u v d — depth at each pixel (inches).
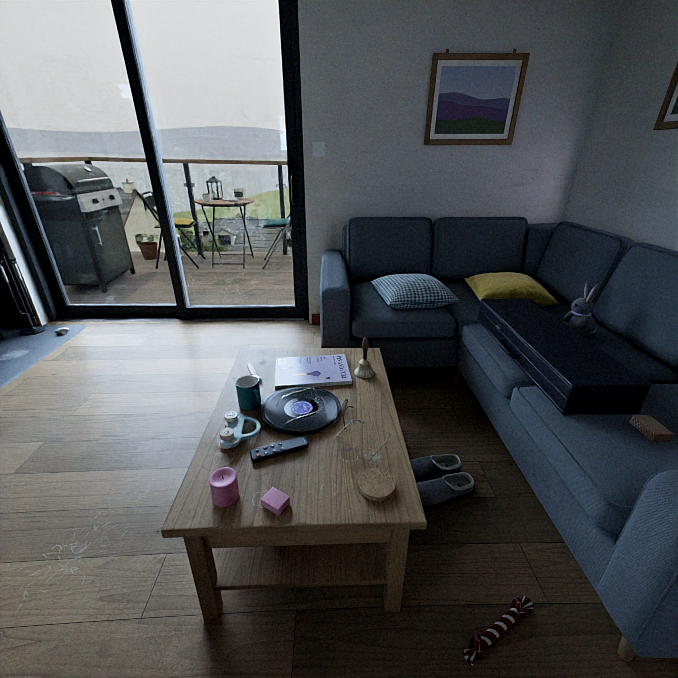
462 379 88.92
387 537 39.13
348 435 46.64
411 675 39.26
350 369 60.70
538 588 47.00
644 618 35.14
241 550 45.29
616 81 86.95
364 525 35.85
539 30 86.83
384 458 43.23
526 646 41.68
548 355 54.15
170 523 35.71
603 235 77.17
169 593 46.10
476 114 93.14
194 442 69.22
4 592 46.54
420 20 85.09
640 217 80.03
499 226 95.05
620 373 49.97
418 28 85.68
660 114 74.77
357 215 102.84
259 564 43.80
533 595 46.27
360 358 63.95
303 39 85.73
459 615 44.15
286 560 44.22
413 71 89.08
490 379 64.23
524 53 87.82
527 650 41.36
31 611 44.65
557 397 50.42
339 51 86.90
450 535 53.01
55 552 50.82
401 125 93.79
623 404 48.93
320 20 84.41
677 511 31.15
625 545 36.37
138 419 75.04
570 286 82.48
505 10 85.01
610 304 71.40
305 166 97.02
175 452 66.96
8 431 71.99
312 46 86.33
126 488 59.99
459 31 86.23
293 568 43.40
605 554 40.04
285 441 44.70
